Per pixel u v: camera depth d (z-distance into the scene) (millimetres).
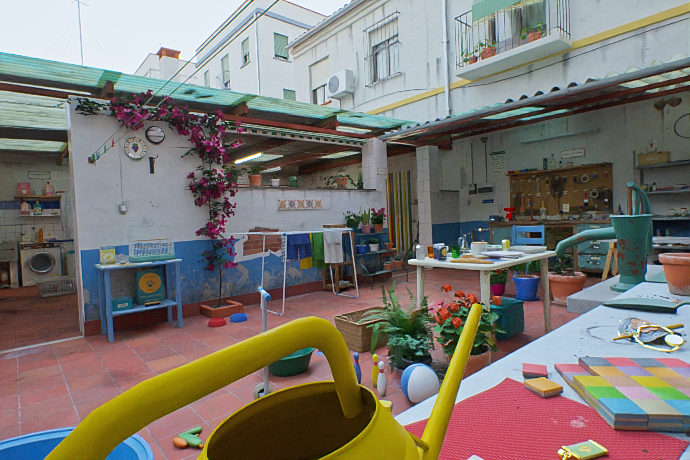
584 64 6154
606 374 498
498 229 6732
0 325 4440
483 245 3211
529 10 7006
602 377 489
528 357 618
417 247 2987
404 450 182
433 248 2940
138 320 4116
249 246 4952
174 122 4277
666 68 3552
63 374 2850
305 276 5512
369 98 9809
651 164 5303
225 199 4753
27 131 5951
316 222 5644
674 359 535
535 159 6802
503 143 7225
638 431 401
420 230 7605
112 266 3587
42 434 1633
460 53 7802
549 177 6619
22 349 3497
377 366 2398
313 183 11806
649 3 5501
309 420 236
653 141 5315
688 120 5253
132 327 4079
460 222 8007
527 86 6840
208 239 4613
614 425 404
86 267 3823
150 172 4201
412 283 5956
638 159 5410
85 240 3819
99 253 3895
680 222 5371
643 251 1475
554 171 6554
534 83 6748
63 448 108
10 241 7716
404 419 447
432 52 8307
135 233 4107
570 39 6286
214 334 3698
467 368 2270
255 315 4374
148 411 123
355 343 3035
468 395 499
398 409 2116
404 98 8953
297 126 5581
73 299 5882
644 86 4691
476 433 411
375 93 9642
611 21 5853
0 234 7620
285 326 172
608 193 5979
